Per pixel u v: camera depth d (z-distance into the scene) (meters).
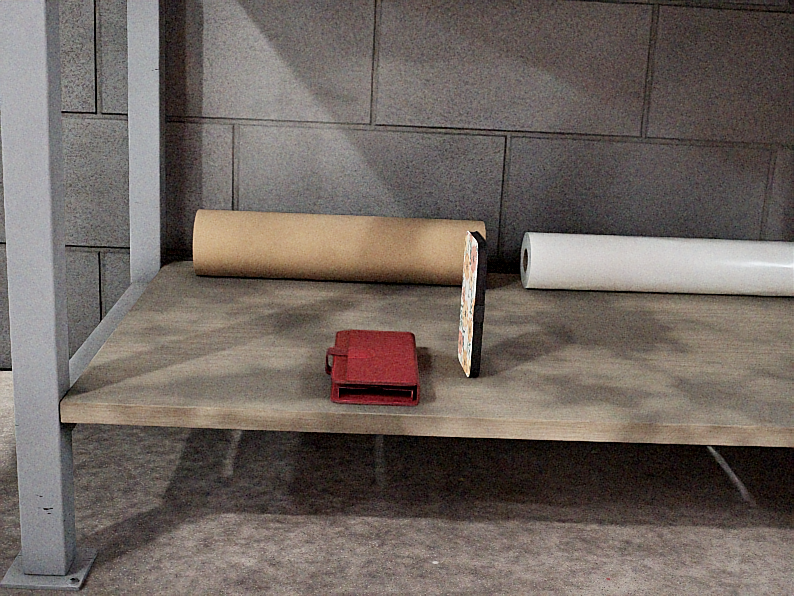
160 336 1.417
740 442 1.212
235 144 1.802
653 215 1.850
